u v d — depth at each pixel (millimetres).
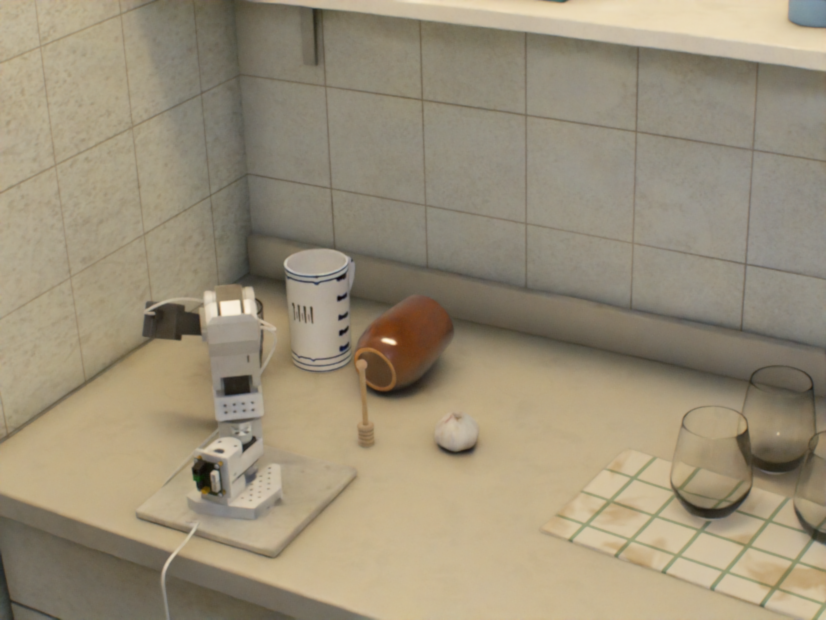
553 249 1991
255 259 2222
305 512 1649
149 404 1896
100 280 1941
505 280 2048
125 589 1741
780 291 1853
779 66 1738
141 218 1993
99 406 1895
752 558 1557
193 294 2131
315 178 2136
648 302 1953
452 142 2001
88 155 1873
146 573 1710
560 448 1773
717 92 1789
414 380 1886
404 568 1568
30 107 1762
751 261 1857
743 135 1795
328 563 1580
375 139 2060
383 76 2012
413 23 1957
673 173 1861
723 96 1788
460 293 2066
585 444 1779
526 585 1535
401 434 1813
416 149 2034
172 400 1904
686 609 1488
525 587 1532
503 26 1641
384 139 2052
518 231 2007
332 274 1902
